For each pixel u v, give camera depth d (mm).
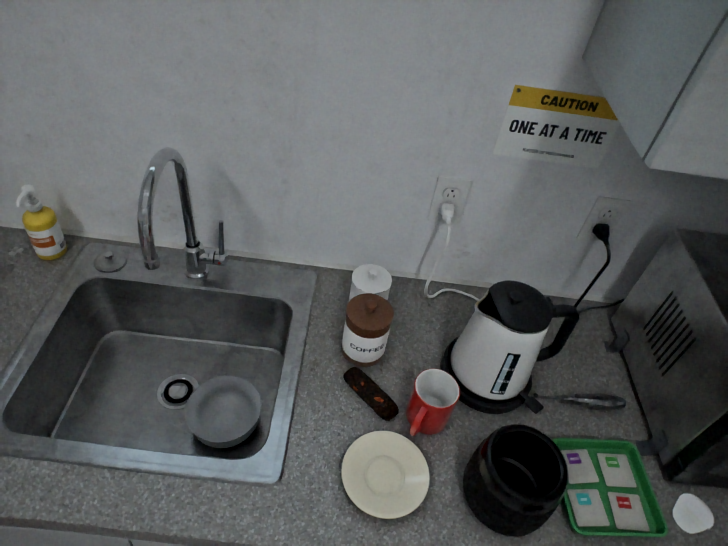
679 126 594
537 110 939
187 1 848
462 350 985
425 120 968
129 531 790
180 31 883
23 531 947
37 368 988
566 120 949
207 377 1182
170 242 1225
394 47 879
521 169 1029
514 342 892
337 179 1072
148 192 827
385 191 1085
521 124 960
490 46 868
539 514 778
